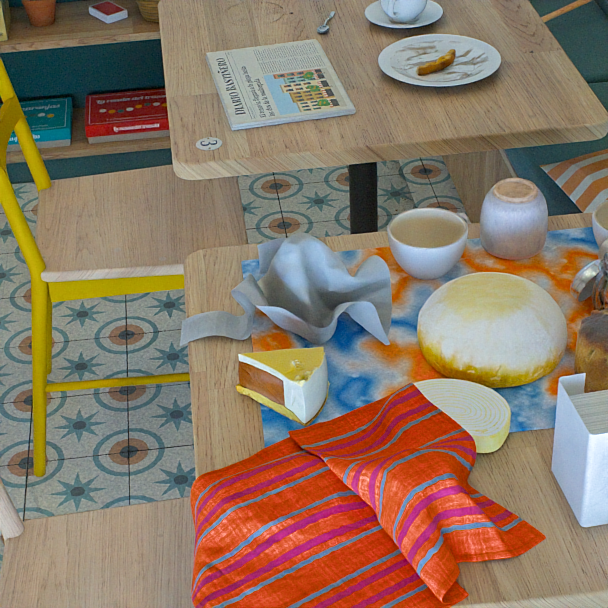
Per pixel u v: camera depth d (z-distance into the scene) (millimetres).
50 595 1728
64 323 3037
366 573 1336
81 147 3544
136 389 2824
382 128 2124
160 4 2594
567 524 1381
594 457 1320
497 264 1781
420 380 1584
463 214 1785
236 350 1655
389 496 1356
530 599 1301
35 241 2347
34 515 2523
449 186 3464
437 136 2093
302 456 1459
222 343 1669
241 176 3560
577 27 3087
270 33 2454
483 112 2153
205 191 2571
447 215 1778
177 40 2447
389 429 1486
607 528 1374
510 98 2190
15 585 1745
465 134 2094
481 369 1550
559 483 1424
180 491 2558
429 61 2309
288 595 1317
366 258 1808
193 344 1670
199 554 1373
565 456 1390
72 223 2496
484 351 1544
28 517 2519
